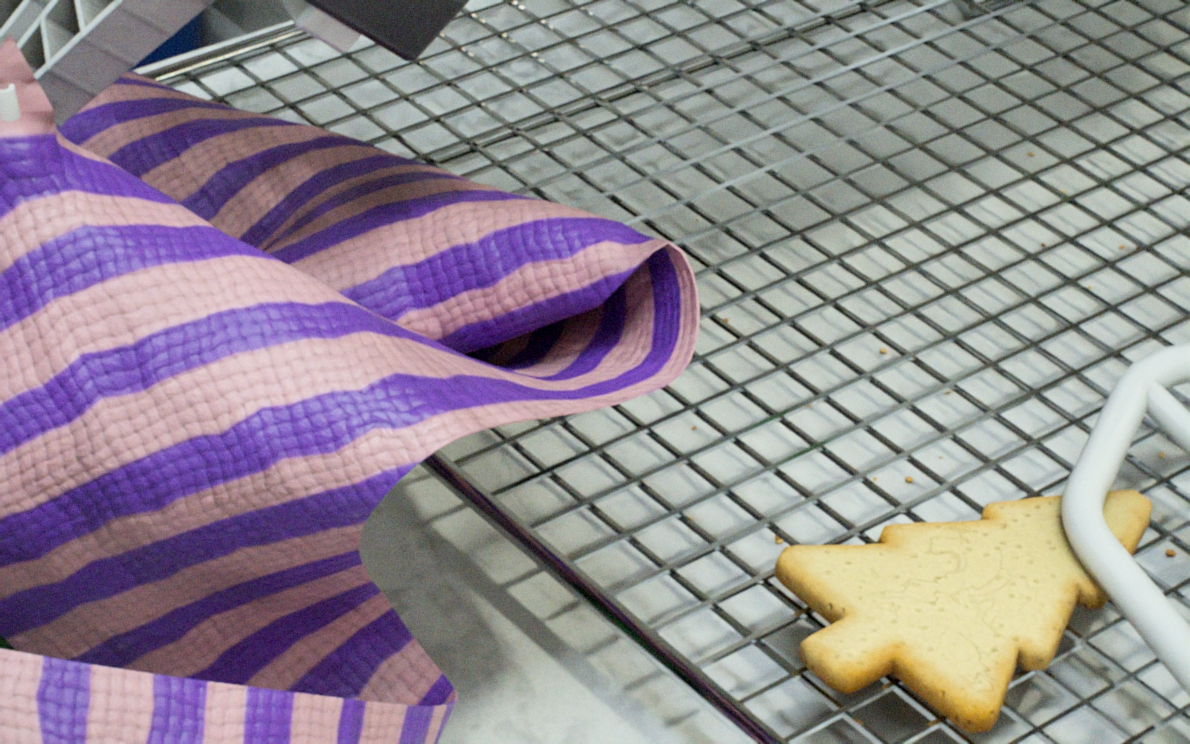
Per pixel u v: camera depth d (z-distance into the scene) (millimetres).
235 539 478
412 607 575
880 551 557
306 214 555
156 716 448
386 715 476
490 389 481
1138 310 672
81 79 523
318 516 473
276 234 560
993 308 670
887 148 728
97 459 468
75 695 444
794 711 554
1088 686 562
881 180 715
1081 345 659
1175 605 584
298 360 470
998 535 562
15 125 470
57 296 468
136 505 472
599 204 701
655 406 634
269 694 458
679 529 599
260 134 586
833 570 551
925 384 644
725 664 564
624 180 711
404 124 729
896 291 675
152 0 512
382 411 470
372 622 517
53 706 442
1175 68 769
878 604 543
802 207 704
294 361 470
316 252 532
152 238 473
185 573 485
